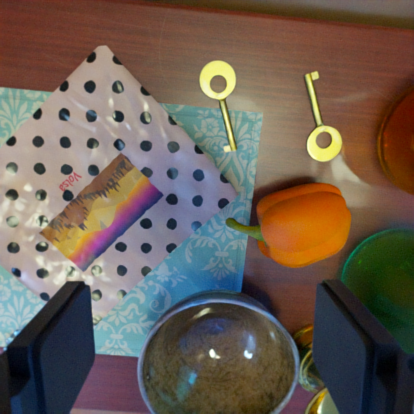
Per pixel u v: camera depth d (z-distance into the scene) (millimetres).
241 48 331
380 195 362
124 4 322
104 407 413
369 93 341
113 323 389
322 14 352
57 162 347
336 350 102
